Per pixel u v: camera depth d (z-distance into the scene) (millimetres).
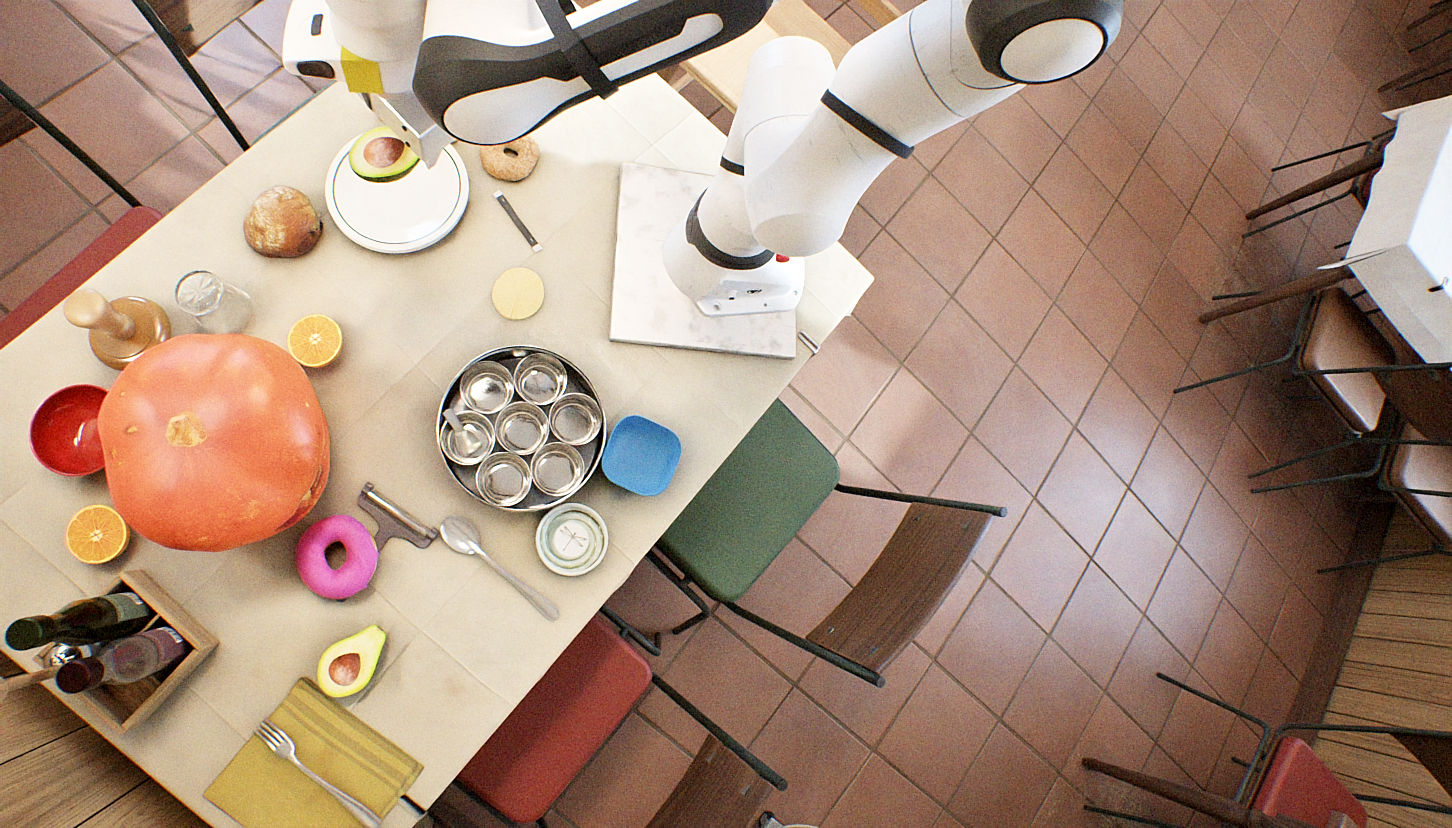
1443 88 3399
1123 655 2072
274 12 1685
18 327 1024
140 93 1557
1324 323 1977
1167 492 2239
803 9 1457
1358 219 2920
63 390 750
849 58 615
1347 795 1659
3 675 760
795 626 1788
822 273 1124
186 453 653
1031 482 2075
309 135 936
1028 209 2273
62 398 758
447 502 907
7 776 652
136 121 1543
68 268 1061
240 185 897
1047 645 1994
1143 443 2242
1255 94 2849
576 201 1031
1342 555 2471
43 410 744
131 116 1542
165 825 760
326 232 921
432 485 905
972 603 1945
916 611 1029
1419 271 1727
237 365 686
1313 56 3069
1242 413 2426
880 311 2027
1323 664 2258
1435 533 2013
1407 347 2856
